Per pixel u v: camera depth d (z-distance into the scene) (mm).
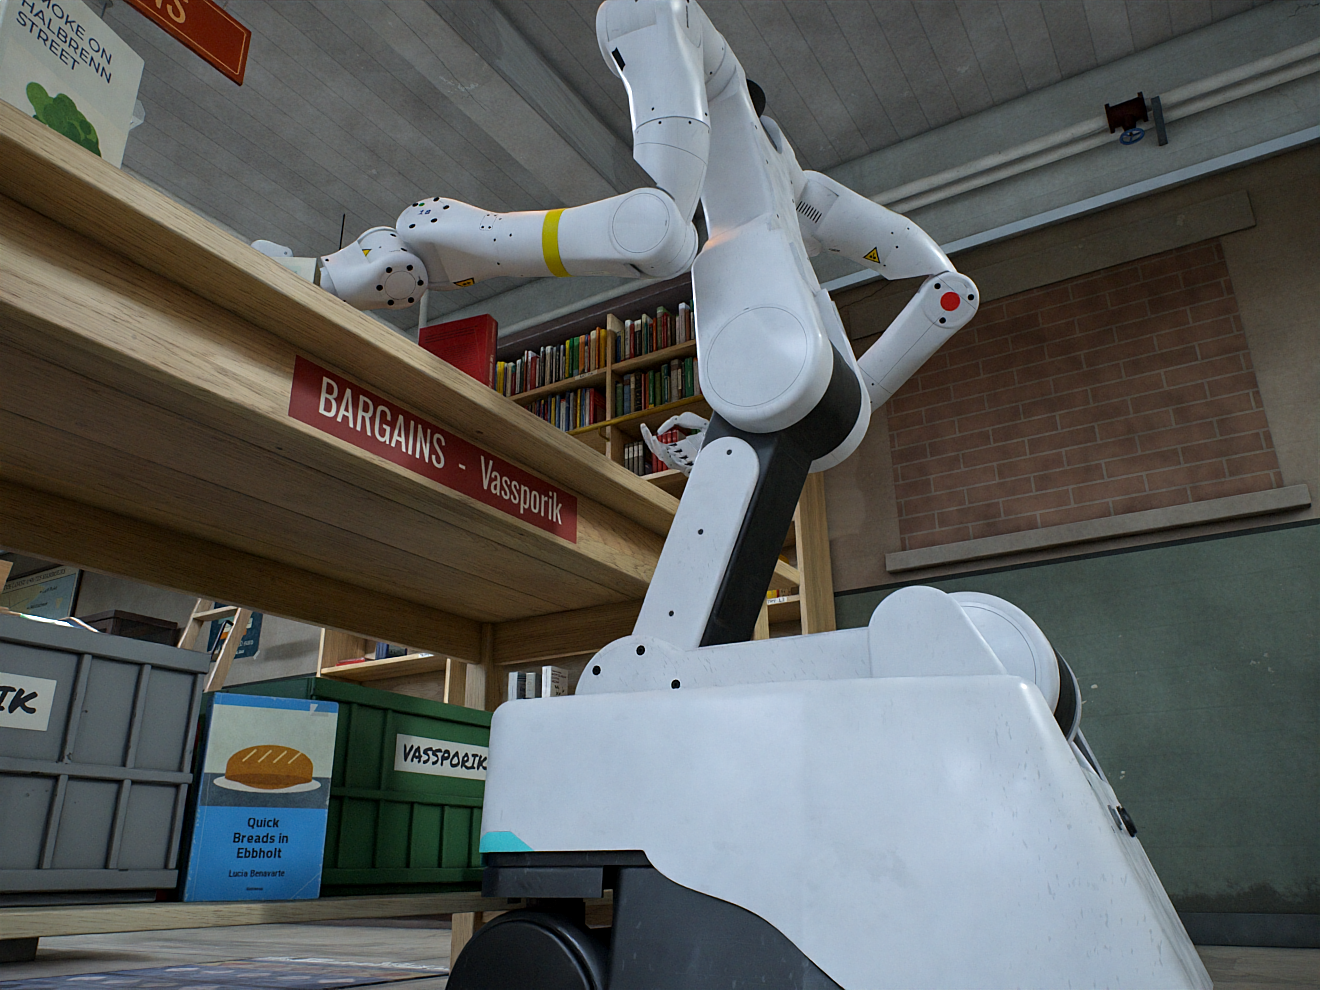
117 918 789
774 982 743
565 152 4080
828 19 3847
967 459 3869
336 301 980
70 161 764
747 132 1286
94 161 781
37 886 844
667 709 887
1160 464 3485
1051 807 775
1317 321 3361
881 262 1540
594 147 4230
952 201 4262
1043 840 762
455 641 2067
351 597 1847
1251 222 3560
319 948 3105
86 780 902
